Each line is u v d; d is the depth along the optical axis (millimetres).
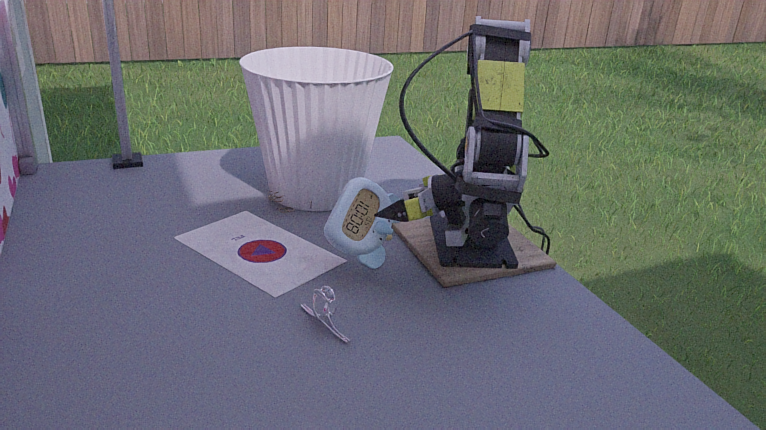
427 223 1176
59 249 1040
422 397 777
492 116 876
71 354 810
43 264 997
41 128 2384
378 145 1574
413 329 900
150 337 850
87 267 996
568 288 1023
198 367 802
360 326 899
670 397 803
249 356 827
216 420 724
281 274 1009
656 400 796
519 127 872
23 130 1293
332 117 1110
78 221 1130
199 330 870
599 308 976
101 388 759
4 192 1108
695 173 3789
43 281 955
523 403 778
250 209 1213
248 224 1155
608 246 2886
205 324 883
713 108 5210
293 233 1136
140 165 1365
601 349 884
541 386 807
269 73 1272
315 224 1173
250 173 1369
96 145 3641
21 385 756
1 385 754
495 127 870
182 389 765
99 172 1328
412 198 943
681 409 784
